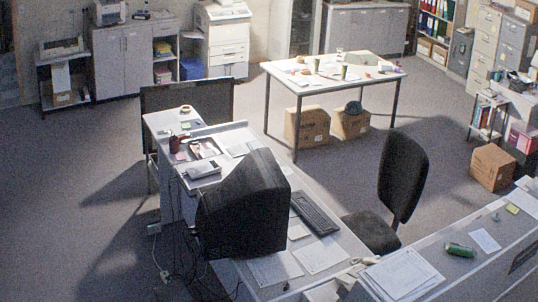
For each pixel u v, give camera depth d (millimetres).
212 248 2664
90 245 3820
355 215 3583
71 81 6172
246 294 3126
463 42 7419
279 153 5313
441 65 8157
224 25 6301
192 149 3725
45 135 5274
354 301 2144
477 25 6922
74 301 3286
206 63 6482
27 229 3876
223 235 2657
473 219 3144
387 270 2153
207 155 3625
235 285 3282
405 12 8045
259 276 2652
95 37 5604
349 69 5404
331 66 5397
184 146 3780
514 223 2534
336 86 4967
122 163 4909
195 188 3200
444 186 4985
